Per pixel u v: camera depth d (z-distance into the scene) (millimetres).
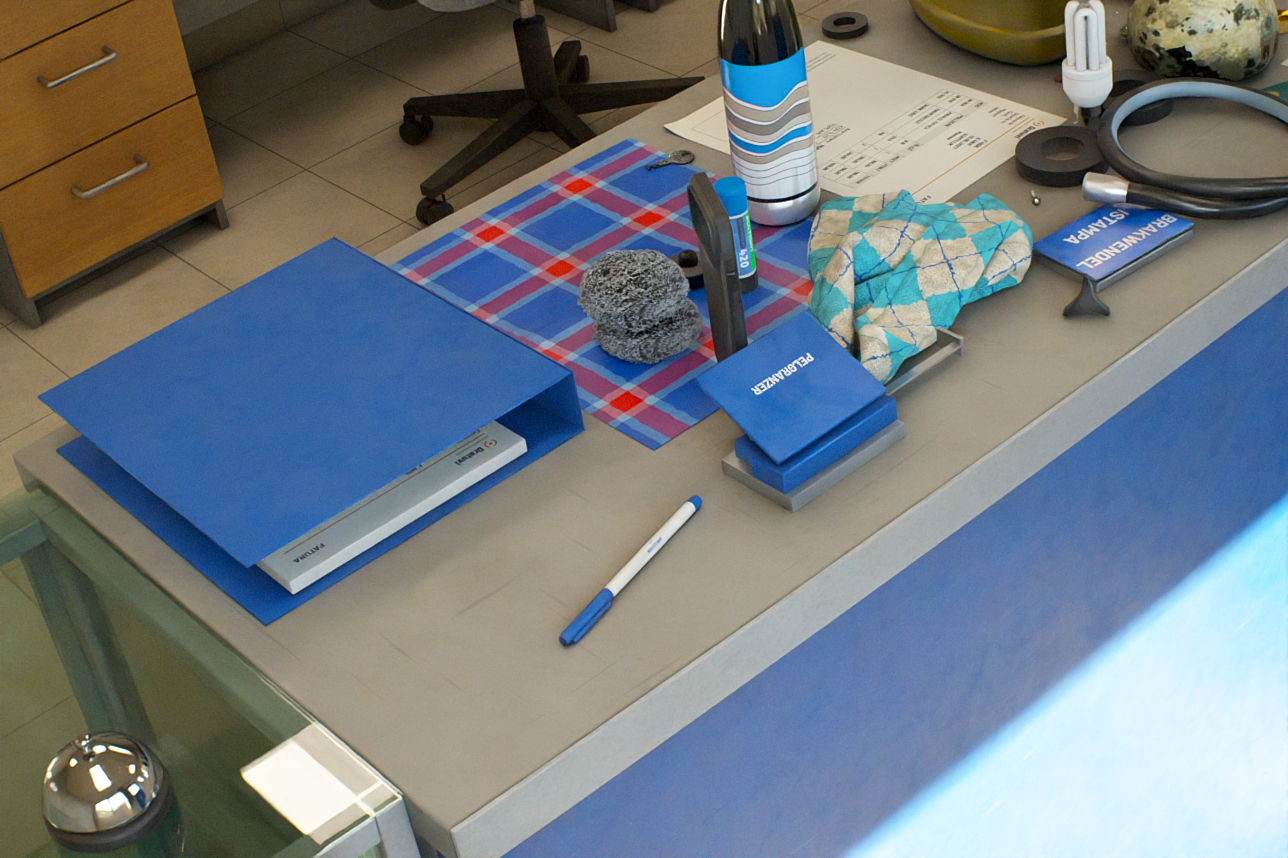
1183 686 1905
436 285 1800
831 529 1467
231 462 1538
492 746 1340
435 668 1408
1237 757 2038
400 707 1382
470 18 4524
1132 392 1599
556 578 1466
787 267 1744
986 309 1656
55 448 1684
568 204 1879
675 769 1458
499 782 1313
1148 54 1890
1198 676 1917
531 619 1435
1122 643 1800
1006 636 1673
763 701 1495
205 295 3741
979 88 1949
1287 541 1937
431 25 4524
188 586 1516
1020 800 1785
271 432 1562
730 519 1491
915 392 1581
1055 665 1740
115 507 1607
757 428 1489
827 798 1592
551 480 1557
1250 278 1655
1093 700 1804
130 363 1668
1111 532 1720
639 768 1432
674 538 1483
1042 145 1824
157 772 1325
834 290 1627
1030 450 1536
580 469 1563
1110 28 2013
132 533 1577
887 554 1467
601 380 1650
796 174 1763
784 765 1540
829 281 1637
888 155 1870
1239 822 2099
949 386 1582
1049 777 1803
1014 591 1656
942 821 1714
